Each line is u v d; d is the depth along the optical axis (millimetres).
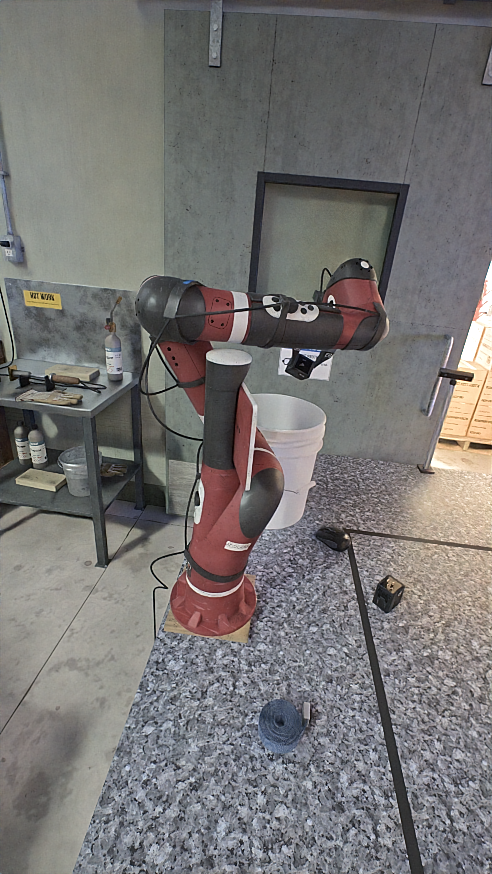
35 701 1370
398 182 1527
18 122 1677
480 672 854
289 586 1032
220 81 1466
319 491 1463
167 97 1508
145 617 1723
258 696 768
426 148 1470
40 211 1819
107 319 1840
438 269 1636
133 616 1722
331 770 665
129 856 547
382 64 1385
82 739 1279
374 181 1535
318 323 706
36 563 1944
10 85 1623
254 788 633
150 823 582
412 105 1422
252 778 645
